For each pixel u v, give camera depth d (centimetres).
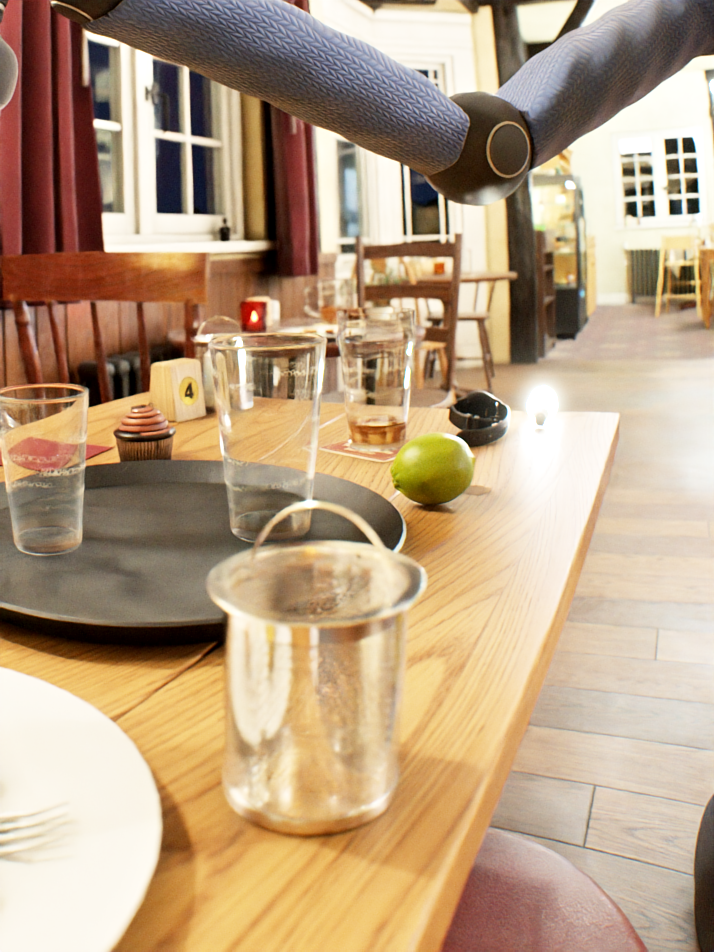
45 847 24.7
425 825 25.4
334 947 19.9
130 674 39.9
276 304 267.0
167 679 39.4
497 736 30.7
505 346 572.3
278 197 282.0
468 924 44.6
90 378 191.0
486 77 588.1
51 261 146.8
